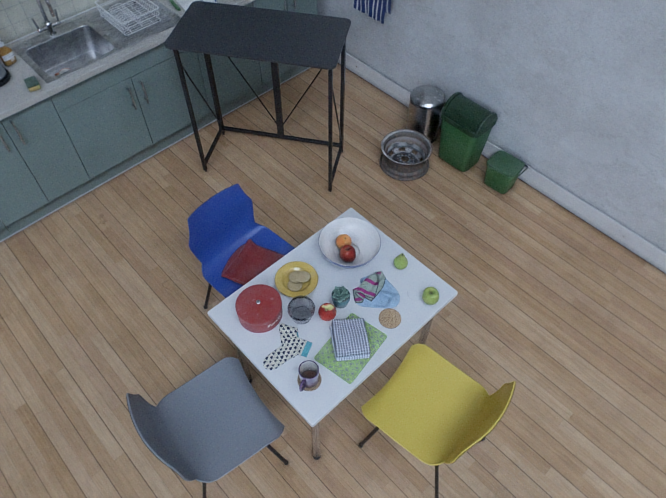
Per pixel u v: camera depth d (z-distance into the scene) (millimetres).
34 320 3269
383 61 4364
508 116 3743
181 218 3740
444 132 3882
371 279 2544
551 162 3689
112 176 3947
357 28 4372
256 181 3945
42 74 3206
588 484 2730
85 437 2860
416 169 3935
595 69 3088
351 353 2274
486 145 4025
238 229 3022
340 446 2841
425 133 4083
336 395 2234
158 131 3912
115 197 3851
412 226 3705
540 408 2962
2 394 2995
